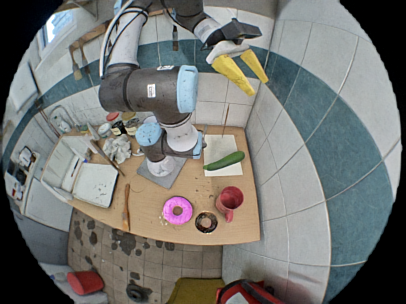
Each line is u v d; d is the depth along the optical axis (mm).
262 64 405
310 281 70
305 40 153
